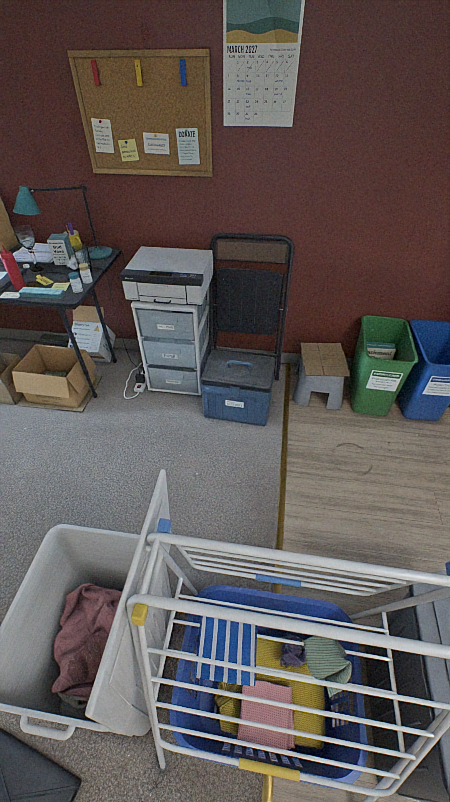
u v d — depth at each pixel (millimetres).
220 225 1977
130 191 1930
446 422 2141
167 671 1333
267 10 1400
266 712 1160
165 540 704
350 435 2083
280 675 646
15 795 1106
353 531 1690
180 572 1055
